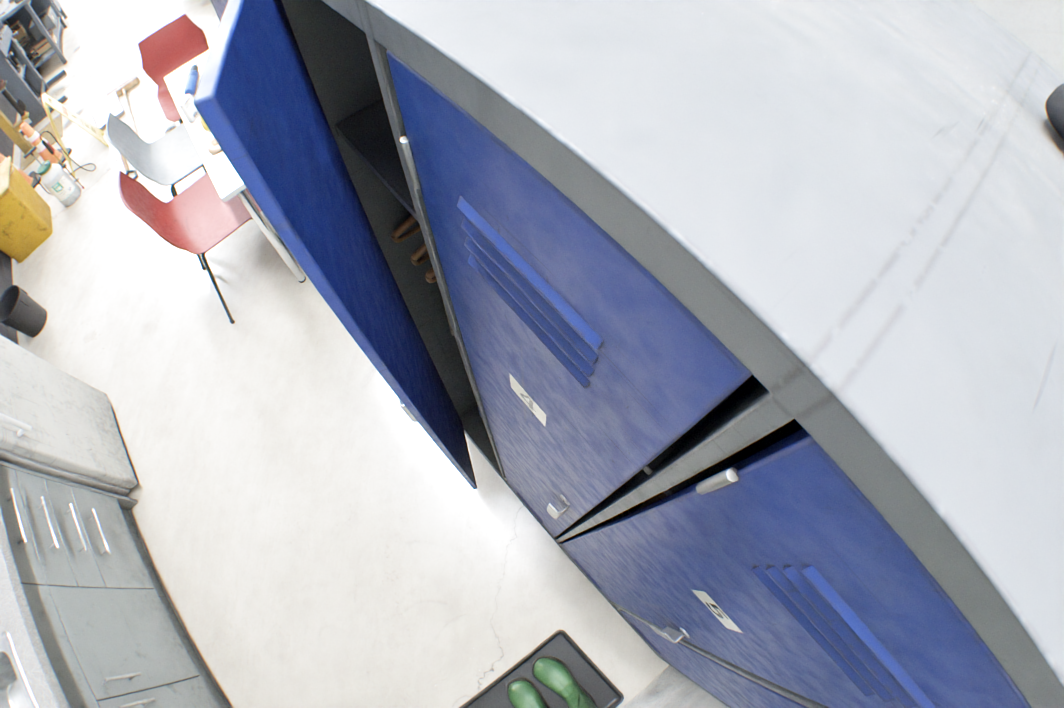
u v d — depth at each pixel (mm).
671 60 203
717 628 502
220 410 1947
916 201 177
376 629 1639
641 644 1649
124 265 2245
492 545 1786
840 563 198
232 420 1933
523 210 247
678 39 212
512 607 1697
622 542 629
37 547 1017
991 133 207
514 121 196
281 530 1764
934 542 134
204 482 1817
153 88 2916
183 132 2035
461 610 1685
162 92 2177
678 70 200
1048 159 207
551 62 199
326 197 500
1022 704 122
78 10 3869
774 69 207
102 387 1957
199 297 2170
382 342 663
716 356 188
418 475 1881
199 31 2131
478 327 508
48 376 1479
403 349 841
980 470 131
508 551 1779
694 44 211
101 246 2300
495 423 909
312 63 498
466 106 220
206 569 1674
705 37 214
